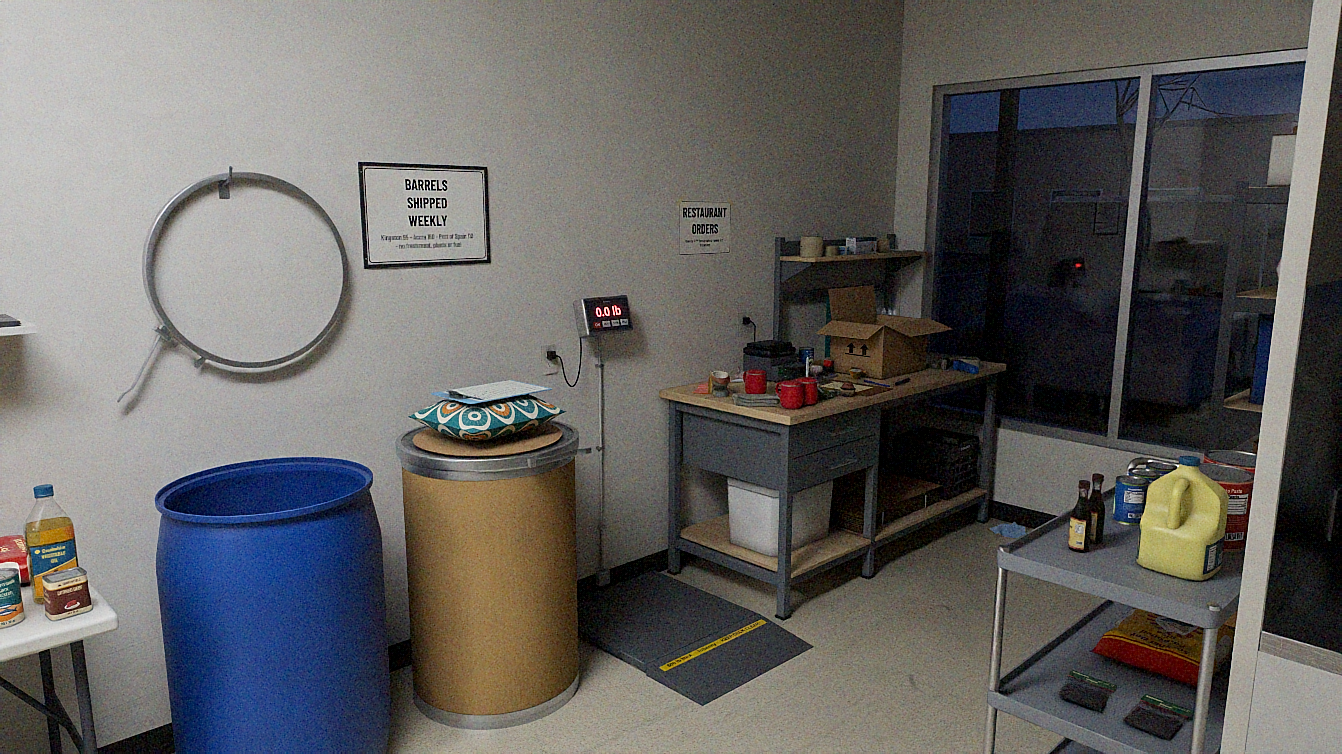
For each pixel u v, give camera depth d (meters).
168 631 2.400
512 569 2.857
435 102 3.118
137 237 2.547
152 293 2.548
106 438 2.560
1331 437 1.864
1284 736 1.649
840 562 3.959
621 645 3.401
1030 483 4.778
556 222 3.537
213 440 2.761
